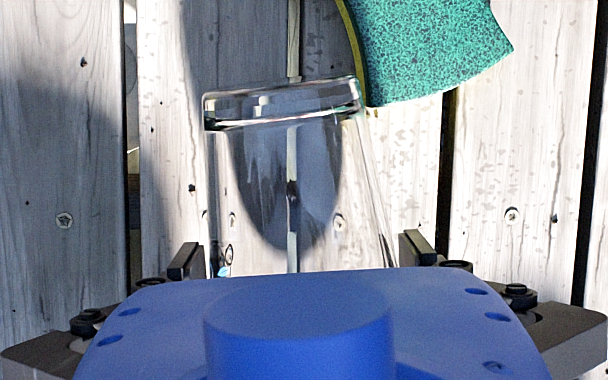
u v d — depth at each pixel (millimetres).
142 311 164
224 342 63
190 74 320
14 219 321
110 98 317
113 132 320
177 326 148
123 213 328
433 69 307
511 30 337
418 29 303
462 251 353
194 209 331
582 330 179
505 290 207
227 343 62
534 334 178
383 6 299
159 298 173
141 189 327
